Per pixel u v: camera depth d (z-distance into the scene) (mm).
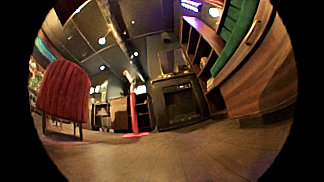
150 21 2455
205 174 101
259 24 65
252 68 183
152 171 171
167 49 2513
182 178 114
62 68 316
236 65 251
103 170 119
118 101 1781
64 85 326
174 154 304
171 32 3041
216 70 419
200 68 1415
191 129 867
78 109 443
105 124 2468
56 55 1347
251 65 185
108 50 3125
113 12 1686
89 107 1799
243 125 270
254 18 71
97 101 3532
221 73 374
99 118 2004
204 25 975
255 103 178
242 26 143
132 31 2675
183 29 1490
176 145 438
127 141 686
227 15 478
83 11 992
